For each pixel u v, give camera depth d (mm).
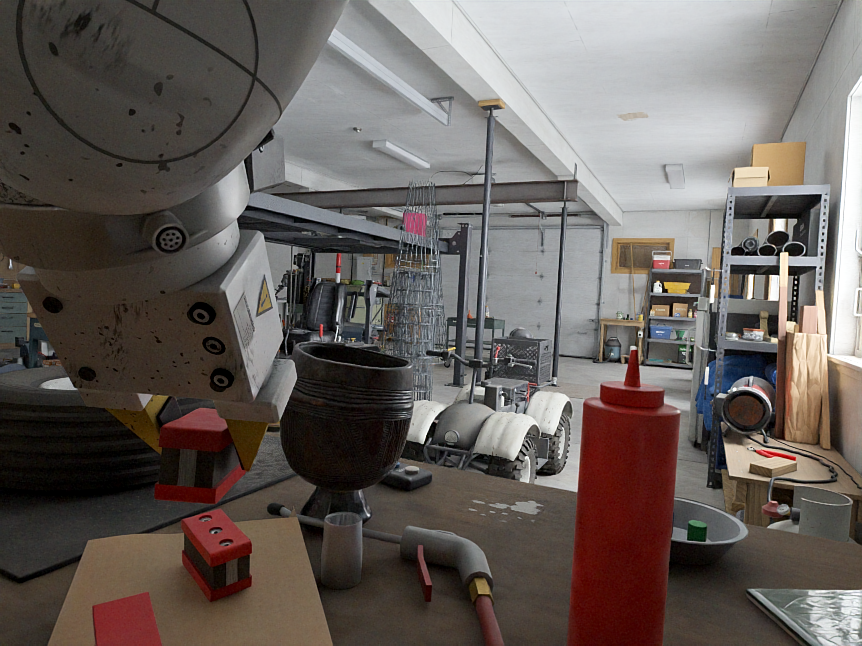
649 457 309
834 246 3219
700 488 3396
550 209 11635
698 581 445
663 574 318
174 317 185
